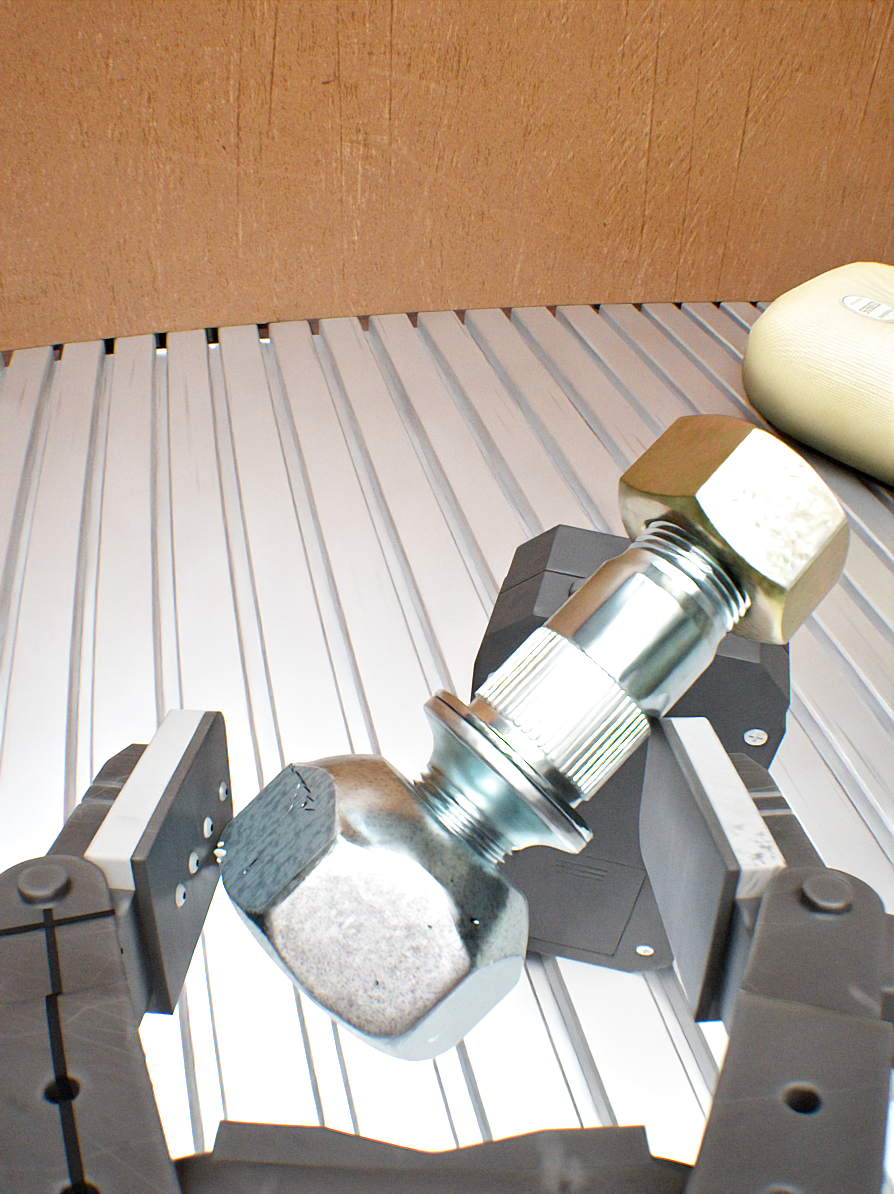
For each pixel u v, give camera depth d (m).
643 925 0.255
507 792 0.110
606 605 0.120
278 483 0.472
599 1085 0.246
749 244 0.683
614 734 0.117
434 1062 0.250
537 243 0.640
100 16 0.467
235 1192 0.052
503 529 0.452
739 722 0.197
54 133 0.503
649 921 0.253
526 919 0.114
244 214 0.572
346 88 0.536
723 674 0.190
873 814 0.331
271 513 0.451
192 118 0.522
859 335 0.478
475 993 0.107
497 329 0.635
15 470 0.470
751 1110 0.053
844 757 0.349
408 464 0.492
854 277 0.548
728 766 0.108
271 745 0.354
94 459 0.503
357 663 0.375
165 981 0.093
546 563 0.207
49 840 0.297
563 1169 0.055
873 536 0.469
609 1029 0.259
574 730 0.114
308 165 0.562
